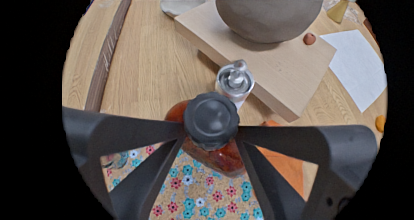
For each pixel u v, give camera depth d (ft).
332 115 1.135
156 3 1.466
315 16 0.667
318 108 1.145
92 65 1.033
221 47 0.866
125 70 1.055
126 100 0.954
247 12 0.611
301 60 0.917
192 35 0.922
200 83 1.094
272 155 0.903
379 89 1.403
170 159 0.237
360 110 1.208
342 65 1.442
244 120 1.011
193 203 0.741
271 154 0.903
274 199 0.171
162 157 0.223
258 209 0.766
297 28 0.675
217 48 0.858
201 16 0.973
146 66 1.096
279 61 0.882
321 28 1.700
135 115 0.920
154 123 0.172
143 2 1.453
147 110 0.947
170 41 1.241
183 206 0.727
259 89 0.812
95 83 0.872
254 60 0.856
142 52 1.150
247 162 0.250
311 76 0.868
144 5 1.430
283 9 0.568
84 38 1.142
